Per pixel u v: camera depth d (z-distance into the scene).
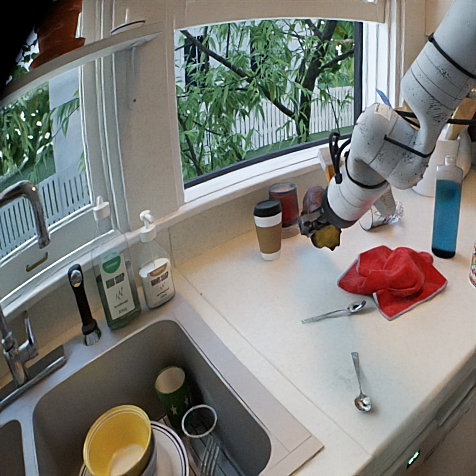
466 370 0.639
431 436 0.645
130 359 0.660
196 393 0.748
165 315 0.697
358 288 0.735
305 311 0.714
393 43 1.149
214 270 0.833
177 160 0.775
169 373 0.719
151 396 0.723
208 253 0.899
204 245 0.895
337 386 0.573
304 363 0.609
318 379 0.583
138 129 0.654
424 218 1.058
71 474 0.583
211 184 0.957
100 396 0.622
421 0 1.119
